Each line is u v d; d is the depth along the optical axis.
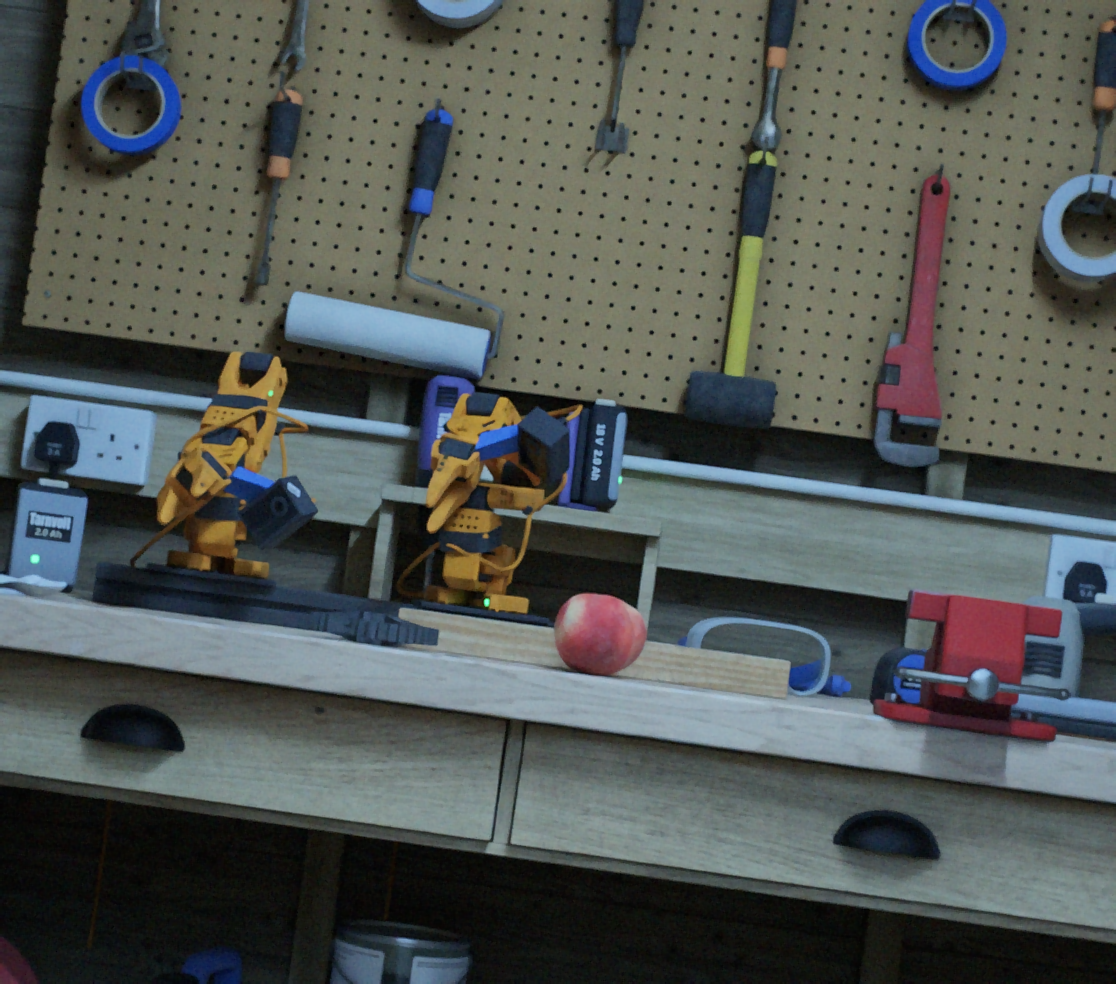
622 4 3.385
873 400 3.390
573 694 2.795
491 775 2.852
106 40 3.445
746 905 3.444
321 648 2.807
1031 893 2.825
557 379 3.407
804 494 3.401
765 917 3.442
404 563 3.476
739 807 2.840
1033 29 3.398
